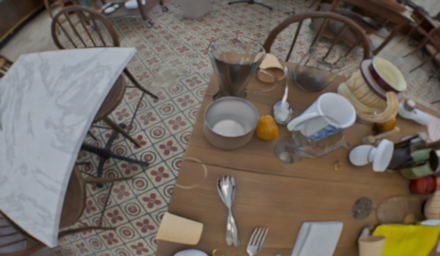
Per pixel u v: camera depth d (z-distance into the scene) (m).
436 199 0.223
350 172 0.333
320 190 0.321
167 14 1.756
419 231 0.221
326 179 0.330
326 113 0.369
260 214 0.307
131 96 1.280
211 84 0.421
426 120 0.345
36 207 0.292
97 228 0.727
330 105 0.340
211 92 0.412
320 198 0.314
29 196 0.302
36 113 0.399
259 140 0.366
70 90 0.426
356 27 0.381
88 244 0.837
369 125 0.379
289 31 1.612
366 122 0.382
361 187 0.318
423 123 0.358
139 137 1.151
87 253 0.805
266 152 0.356
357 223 0.284
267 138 0.334
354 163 0.327
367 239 0.253
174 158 1.097
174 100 1.260
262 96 0.408
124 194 1.000
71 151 0.355
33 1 2.005
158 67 1.390
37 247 0.316
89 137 1.151
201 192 0.326
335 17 0.379
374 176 0.326
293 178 0.334
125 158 1.020
